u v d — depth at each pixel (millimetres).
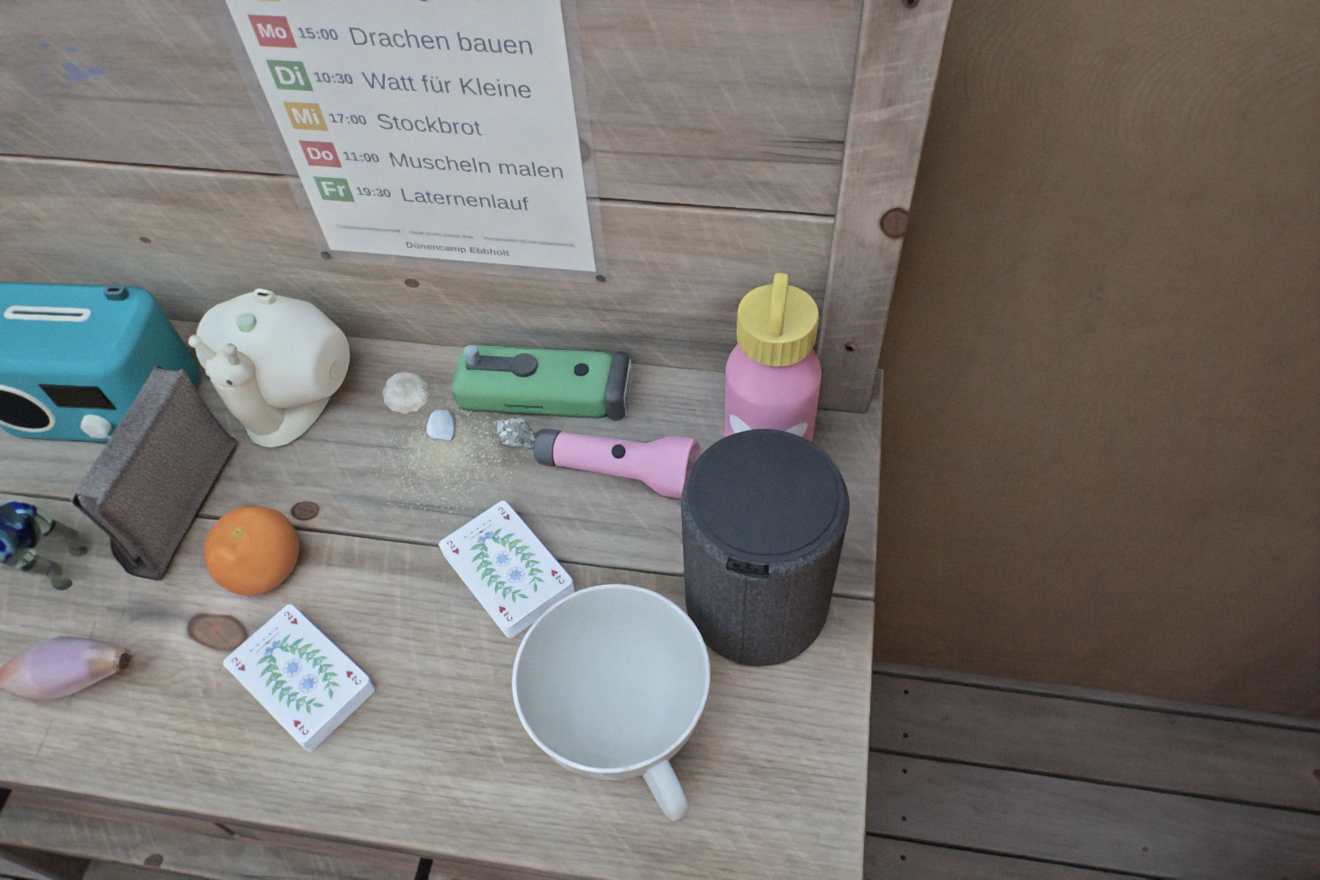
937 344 880
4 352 746
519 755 652
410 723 668
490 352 808
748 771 639
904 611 1272
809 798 627
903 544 1146
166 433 713
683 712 633
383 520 761
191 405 736
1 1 641
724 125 628
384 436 806
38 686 661
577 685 663
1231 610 1149
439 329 841
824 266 712
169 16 629
